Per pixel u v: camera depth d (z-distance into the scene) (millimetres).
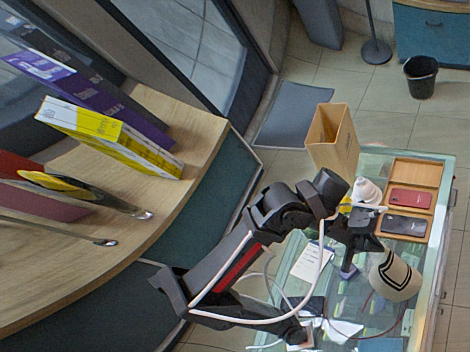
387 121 2480
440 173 1077
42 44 1622
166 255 1655
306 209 481
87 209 1602
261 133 2477
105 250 1525
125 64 1884
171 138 1772
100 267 1493
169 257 1667
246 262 461
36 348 1471
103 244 1530
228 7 2491
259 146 2424
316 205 473
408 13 2429
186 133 1815
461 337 1809
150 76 1941
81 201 1616
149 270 1594
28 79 1781
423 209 1023
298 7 2725
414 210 1001
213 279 409
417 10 2406
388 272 699
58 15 1804
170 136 1798
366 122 2482
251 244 440
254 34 2575
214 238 1910
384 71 2753
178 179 1692
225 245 439
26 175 1450
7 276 1476
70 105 1586
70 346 1512
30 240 1535
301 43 2861
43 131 1730
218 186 1876
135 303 1586
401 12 2436
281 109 2581
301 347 852
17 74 2462
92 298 1498
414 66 2463
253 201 439
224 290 465
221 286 455
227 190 1950
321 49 2852
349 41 2894
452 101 2566
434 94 2607
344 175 990
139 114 1746
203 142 1801
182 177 1703
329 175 474
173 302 418
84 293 1468
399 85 2668
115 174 1683
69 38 1837
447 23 2419
